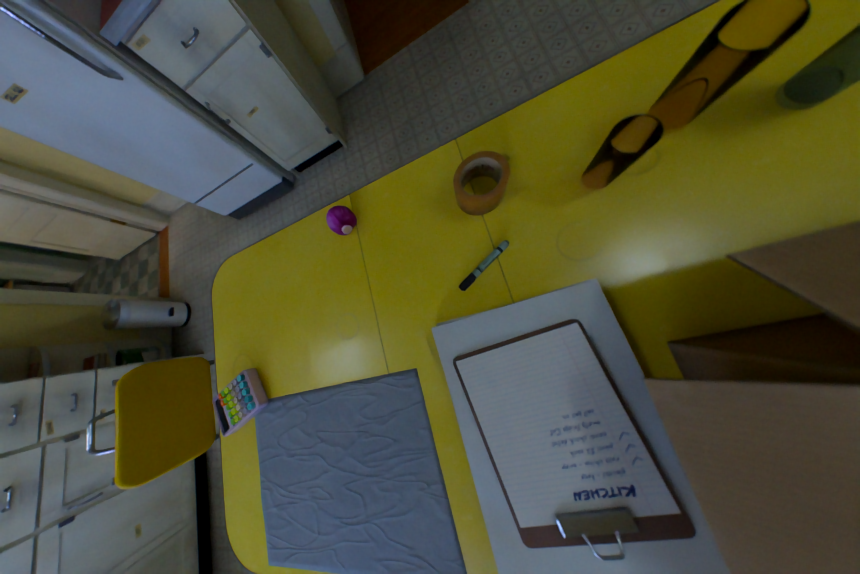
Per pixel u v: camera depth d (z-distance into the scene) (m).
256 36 0.875
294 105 1.148
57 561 1.009
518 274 0.351
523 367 0.313
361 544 0.391
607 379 0.279
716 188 0.282
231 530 0.499
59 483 1.066
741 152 0.278
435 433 0.368
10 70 0.753
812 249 0.170
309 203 1.572
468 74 1.252
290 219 1.621
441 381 0.374
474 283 0.374
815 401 0.145
